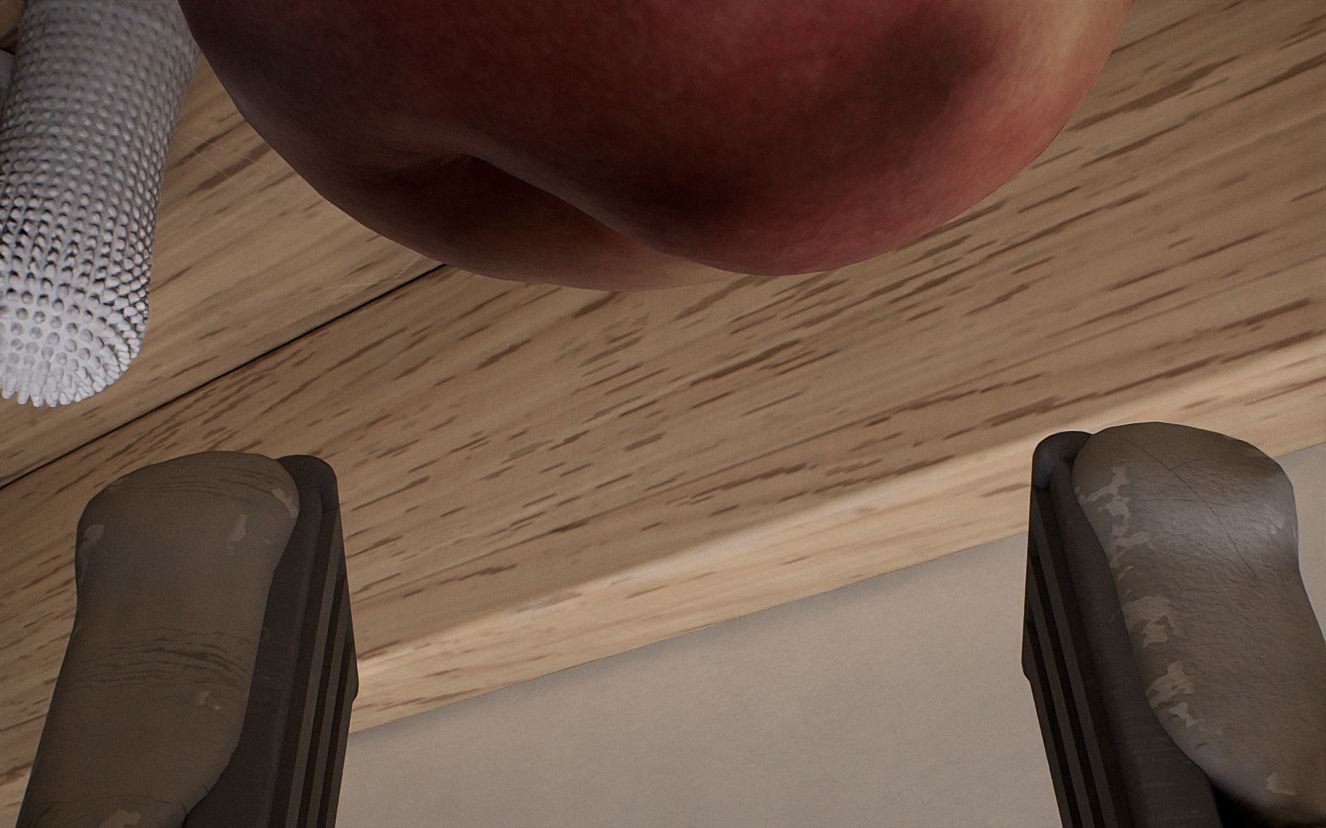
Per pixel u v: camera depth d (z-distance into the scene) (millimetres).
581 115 223
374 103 230
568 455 372
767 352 345
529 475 378
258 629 148
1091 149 310
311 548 155
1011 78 232
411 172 243
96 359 337
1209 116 296
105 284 336
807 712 347
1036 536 161
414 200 246
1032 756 314
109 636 148
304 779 149
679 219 231
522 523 376
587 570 360
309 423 432
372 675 398
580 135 225
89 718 143
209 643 146
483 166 243
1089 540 154
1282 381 279
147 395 476
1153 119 303
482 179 244
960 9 223
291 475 159
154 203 346
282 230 414
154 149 346
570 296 385
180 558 152
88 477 491
